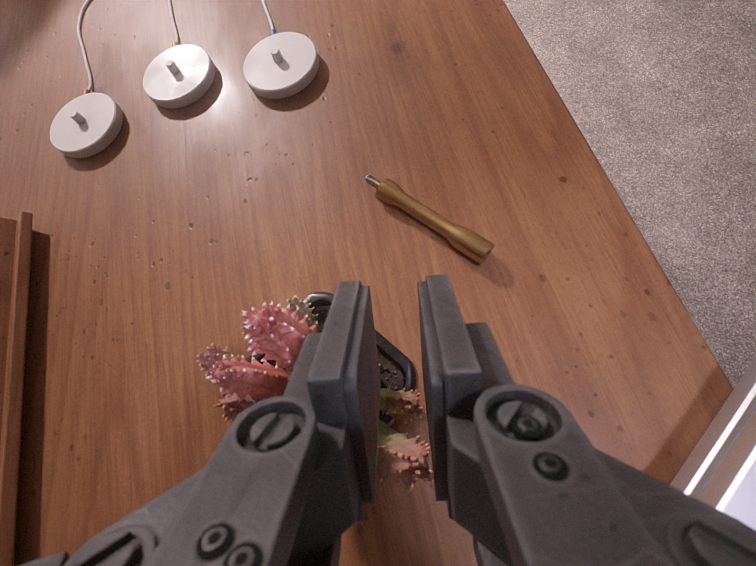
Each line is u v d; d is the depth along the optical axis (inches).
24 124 14.06
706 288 40.10
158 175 12.22
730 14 50.03
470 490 2.10
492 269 9.47
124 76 13.99
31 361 10.81
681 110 46.89
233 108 12.60
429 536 7.91
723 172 43.65
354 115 11.69
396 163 10.90
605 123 48.02
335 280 10.07
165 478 9.17
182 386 9.83
